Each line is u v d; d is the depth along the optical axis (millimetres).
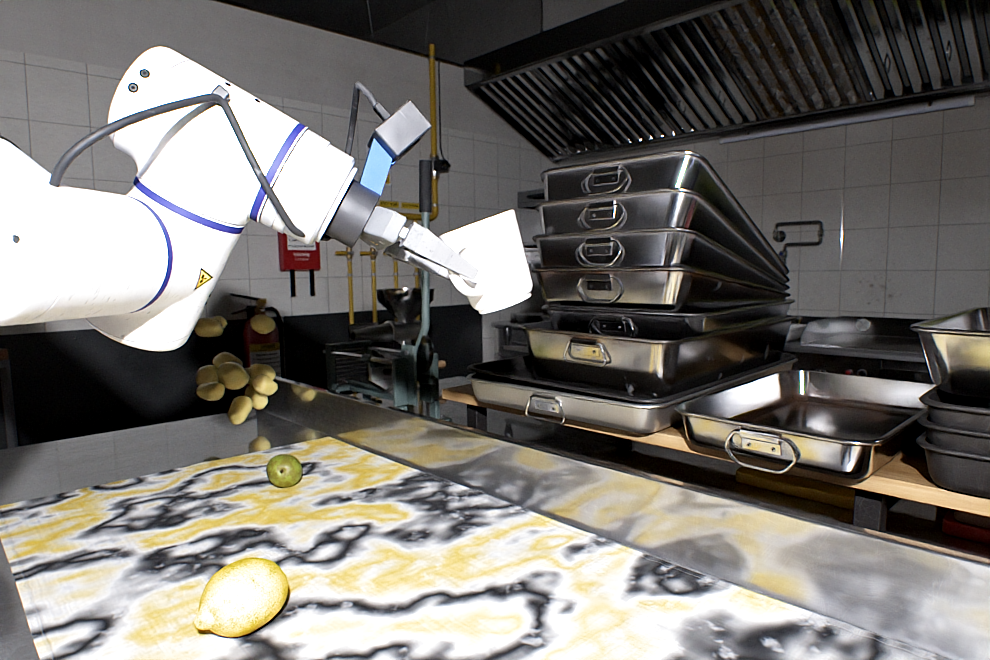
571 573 757
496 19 5913
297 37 2889
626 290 974
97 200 450
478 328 3818
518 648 604
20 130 2191
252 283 2827
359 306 3226
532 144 3995
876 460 675
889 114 2755
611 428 958
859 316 2887
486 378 1114
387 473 1146
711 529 747
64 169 420
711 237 965
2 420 2214
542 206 1089
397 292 1869
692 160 907
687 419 816
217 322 1486
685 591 709
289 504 993
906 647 590
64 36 2260
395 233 553
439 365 2058
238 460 1235
